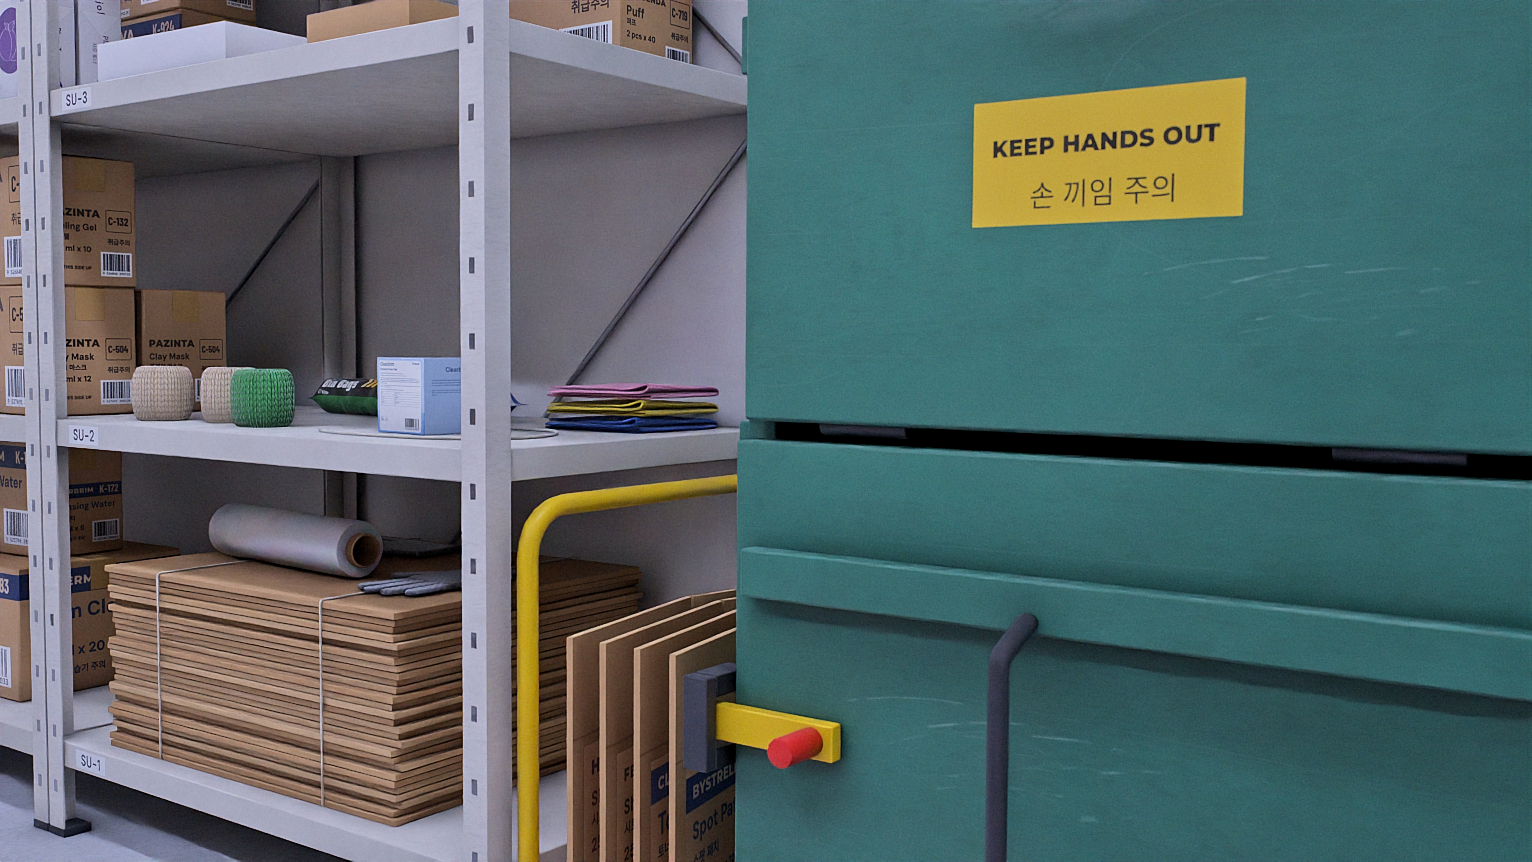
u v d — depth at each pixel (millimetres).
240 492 2526
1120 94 1007
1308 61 933
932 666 1116
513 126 1953
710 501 1918
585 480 2047
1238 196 963
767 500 1201
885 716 1143
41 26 1891
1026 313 1057
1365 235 918
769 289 1190
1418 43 895
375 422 1918
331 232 2296
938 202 1095
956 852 1111
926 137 1098
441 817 1645
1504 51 867
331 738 1664
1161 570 1006
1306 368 943
